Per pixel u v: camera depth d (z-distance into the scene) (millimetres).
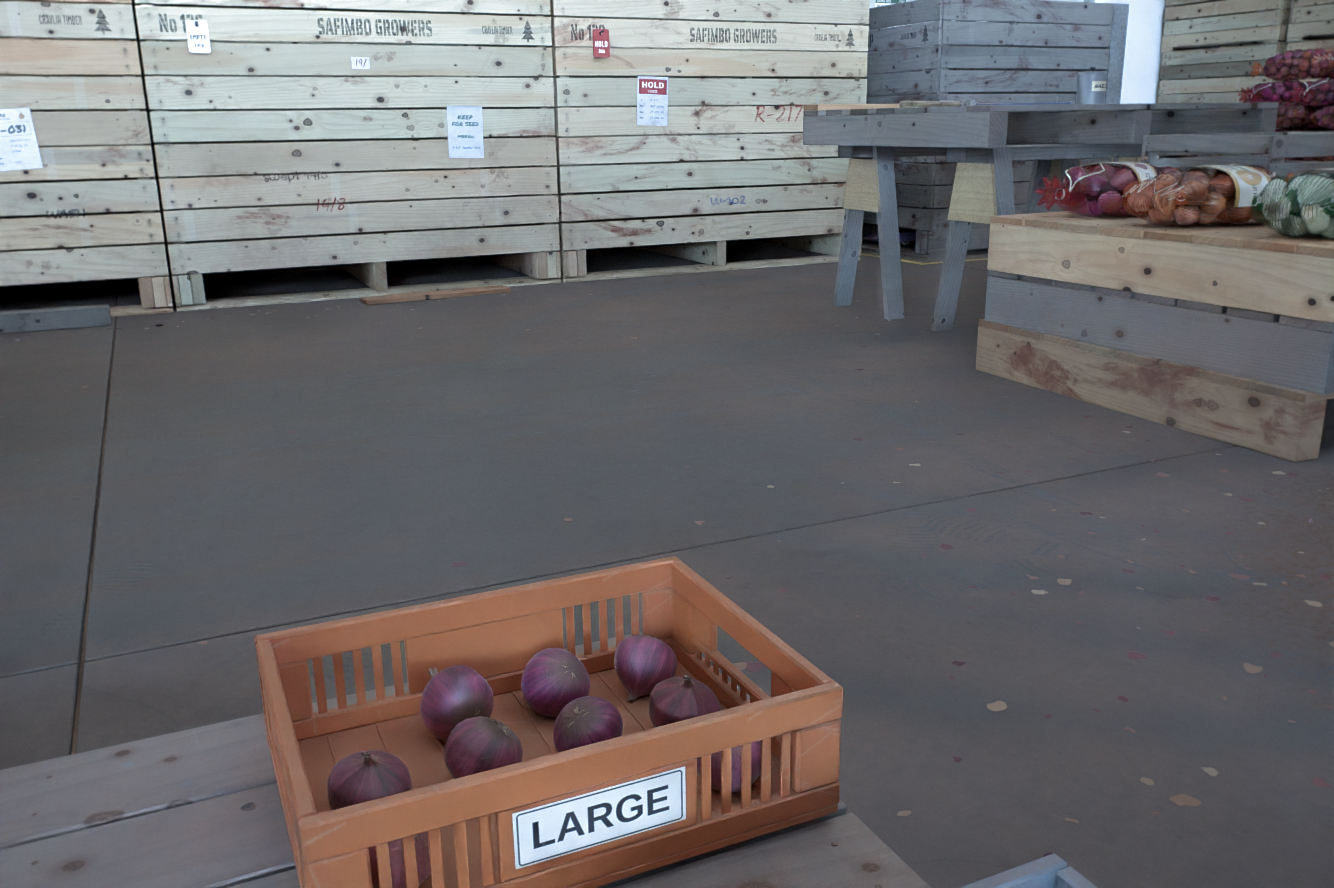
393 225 4601
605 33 4743
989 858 1054
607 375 3111
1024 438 2437
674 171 5064
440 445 2450
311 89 4343
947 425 2550
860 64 5340
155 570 1776
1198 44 9751
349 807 702
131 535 1931
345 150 4450
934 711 1317
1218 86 9639
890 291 3915
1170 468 2214
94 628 1571
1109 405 2674
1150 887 1011
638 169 4988
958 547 1821
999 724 1287
